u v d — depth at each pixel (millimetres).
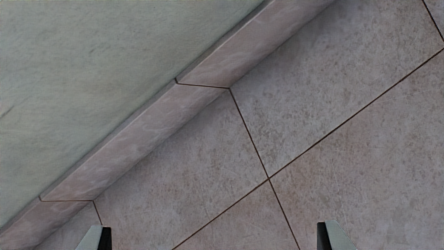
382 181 1451
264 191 1572
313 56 1527
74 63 1416
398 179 1436
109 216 1762
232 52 1526
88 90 1490
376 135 1459
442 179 1396
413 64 1428
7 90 1411
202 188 1644
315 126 1521
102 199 1774
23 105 1460
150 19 1392
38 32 1322
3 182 1635
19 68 1376
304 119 1533
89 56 1415
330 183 1502
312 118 1524
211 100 1632
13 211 1736
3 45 1318
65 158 1643
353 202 1478
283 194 1551
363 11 1479
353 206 1478
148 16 1384
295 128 1542
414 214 1419
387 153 1448
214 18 1449
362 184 1470
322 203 1509
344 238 276
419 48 1424
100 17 1345
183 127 1671
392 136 1444
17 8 1262
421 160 1416
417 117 1422
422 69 1420
